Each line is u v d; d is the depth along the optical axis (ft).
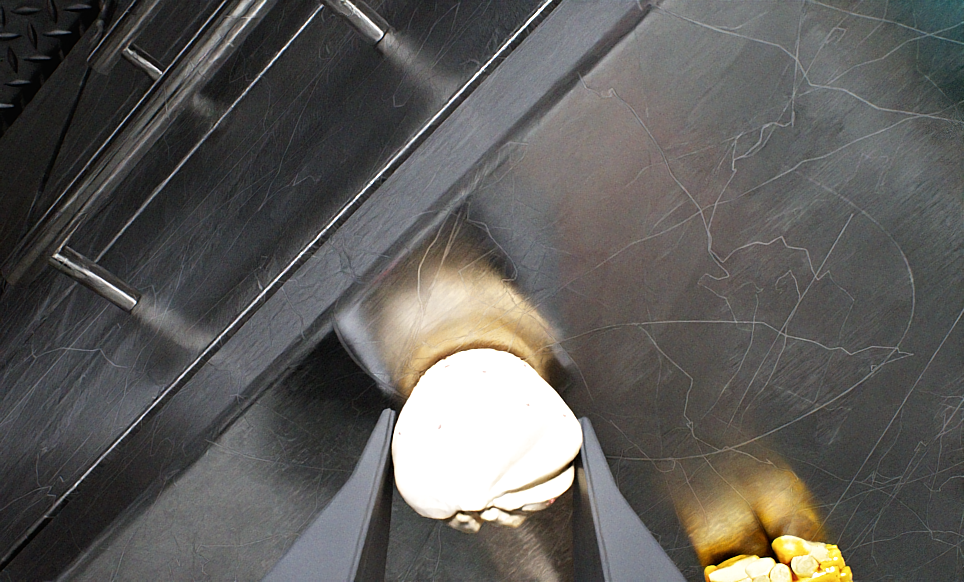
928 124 0.801
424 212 0.797
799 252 0.852
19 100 3.835
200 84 1.100
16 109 3.795
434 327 0.844
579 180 0.787
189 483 0.901
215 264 1.101
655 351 0.889
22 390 1.421
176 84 1.092
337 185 0.963
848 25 0.747
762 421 0.952
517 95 0.787
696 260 0.843
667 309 0.866
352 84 1.090
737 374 0.916
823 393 0.943
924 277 0.884
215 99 1.512
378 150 0.935
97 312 1.352
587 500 0.794
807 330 0.899
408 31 1.050
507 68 0.827
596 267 0.833
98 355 1.240
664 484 0.980
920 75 0.777
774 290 0.870
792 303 0.880
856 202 0.832
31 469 1.190
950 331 0.922
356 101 1.051
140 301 1.233
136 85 2.086
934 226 0.856
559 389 0.898
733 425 0.950
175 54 1.952
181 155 1.480
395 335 0.844
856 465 1.001
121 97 2.143
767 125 0.783
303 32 1.351
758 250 0.845
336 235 0.900
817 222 0.838
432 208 0.793
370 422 0.890
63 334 1.421
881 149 0.808
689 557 1.042
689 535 1.024
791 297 0.877
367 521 0.755
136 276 1.307
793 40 0.747
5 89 3.749
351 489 0.781
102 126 2.121
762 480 0.995
